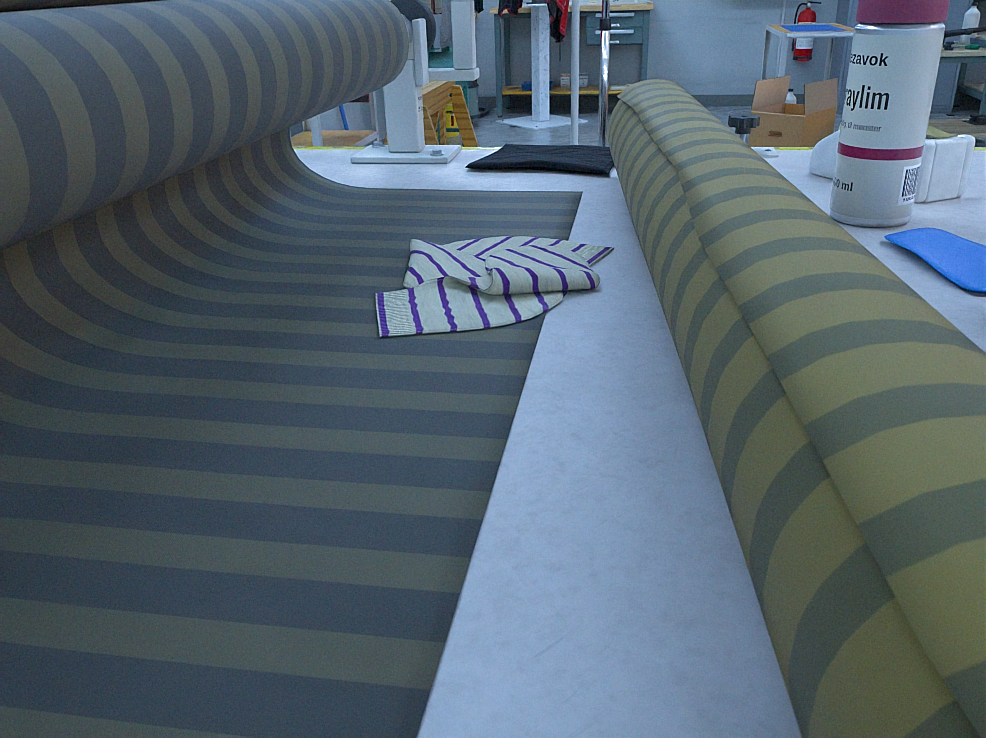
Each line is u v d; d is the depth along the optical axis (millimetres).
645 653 273
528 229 726
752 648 273
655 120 649
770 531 228
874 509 187
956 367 229
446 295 571
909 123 664
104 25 406
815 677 186
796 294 292
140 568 318
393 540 330
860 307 271
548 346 499
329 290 595
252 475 376
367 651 276
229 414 429
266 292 594
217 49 484
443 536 331
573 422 414
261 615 293
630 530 333
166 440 406
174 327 535
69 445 403
